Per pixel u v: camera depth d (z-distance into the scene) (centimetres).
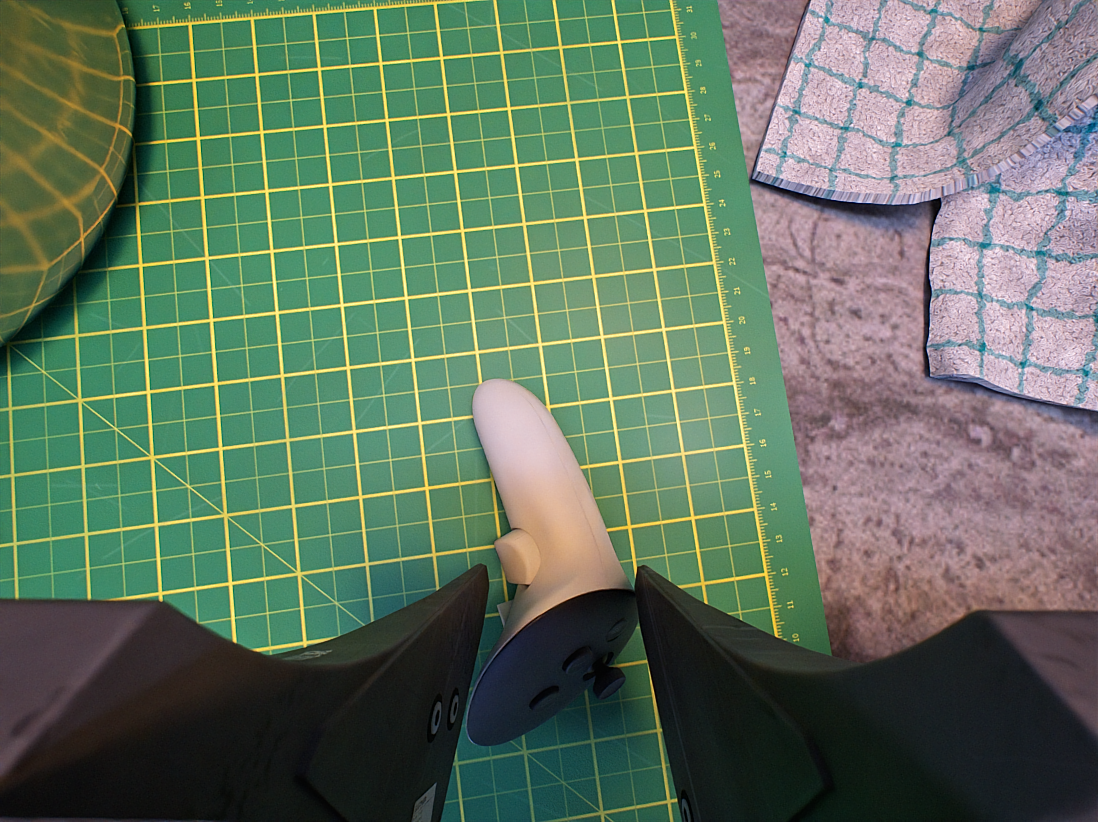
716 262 17.8
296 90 17.7
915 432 17.8
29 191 13.5
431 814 8.7
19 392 16.4
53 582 15.9
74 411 16.4
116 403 16.5
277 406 16.7
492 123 17.9
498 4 18.4
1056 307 17.2
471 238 17.5
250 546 16.2
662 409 17.2
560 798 15.9
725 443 17.2
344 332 17.0
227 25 17.9
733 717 6.6
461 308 17.2
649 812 15.9
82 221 15.1
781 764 5.3
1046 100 14.3
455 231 17.5
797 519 17.0
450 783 15.8
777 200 18.4
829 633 17.0
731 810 6.8
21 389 16.4
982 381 17.0
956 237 17.7
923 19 18.8
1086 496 17.8
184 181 17.3
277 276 17.1
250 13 17.9
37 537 16.0
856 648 17.0
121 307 16.8
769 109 18.7
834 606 17.1
